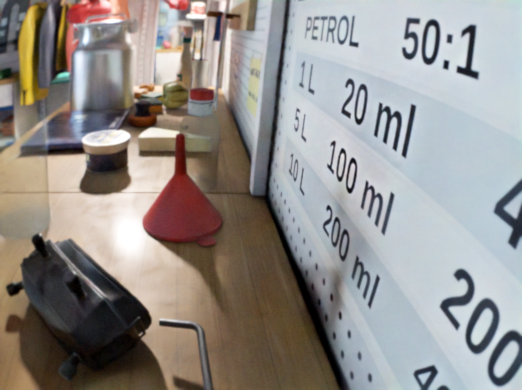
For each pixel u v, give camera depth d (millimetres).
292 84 468
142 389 265
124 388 262
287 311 380
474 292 153
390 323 229
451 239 173
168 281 400
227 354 318
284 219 522
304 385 294
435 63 180
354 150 291
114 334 267
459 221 167
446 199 178
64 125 841
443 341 172
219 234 502
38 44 2120
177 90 1086
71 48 1975
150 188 605
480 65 144
